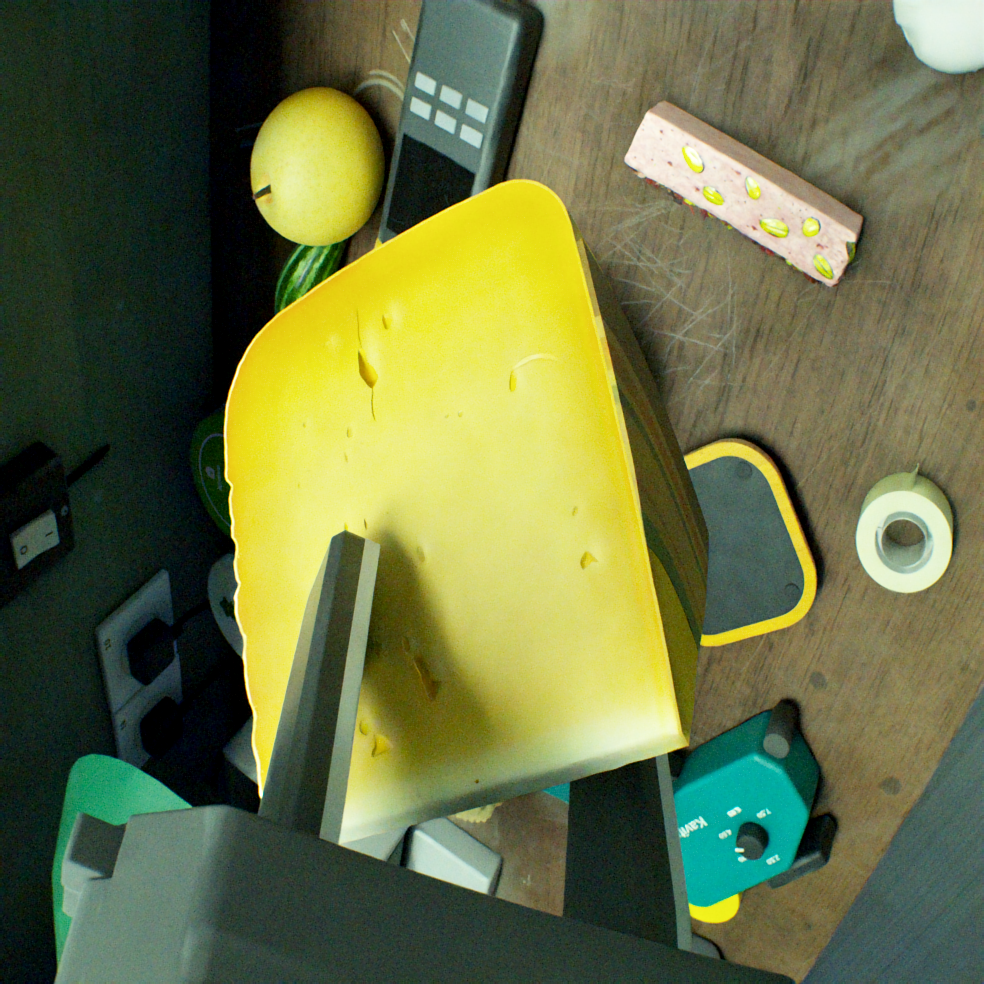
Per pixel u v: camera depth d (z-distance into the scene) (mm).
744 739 569
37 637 613
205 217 638
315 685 133
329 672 136
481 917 108
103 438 617
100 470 624
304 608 175
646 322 507
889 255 422
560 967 109
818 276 415
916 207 405
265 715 175
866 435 467
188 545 758
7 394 519
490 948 106
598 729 144
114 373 605
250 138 595
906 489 450
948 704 506
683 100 442
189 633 803
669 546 162
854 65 392
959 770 1531
